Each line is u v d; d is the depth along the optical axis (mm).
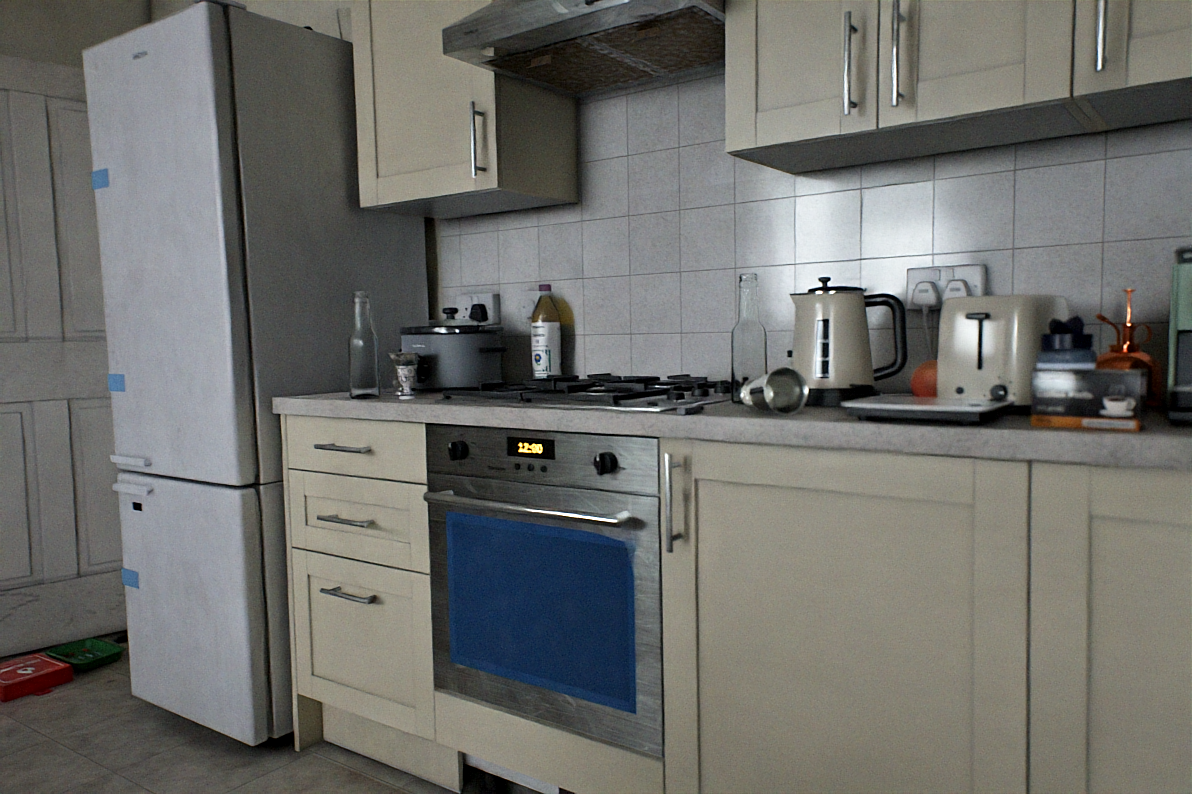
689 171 2153
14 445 3033
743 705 1529
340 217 2394
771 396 1581
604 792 1714
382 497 2037
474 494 1863
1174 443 1113
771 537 1474
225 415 2177
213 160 2113
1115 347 1543
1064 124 1578
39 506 3092
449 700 1953
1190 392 1218
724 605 1537
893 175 1870
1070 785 1232
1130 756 1193
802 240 1997
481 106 2116
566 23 1766
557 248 2408
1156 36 1329
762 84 1701
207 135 2118
